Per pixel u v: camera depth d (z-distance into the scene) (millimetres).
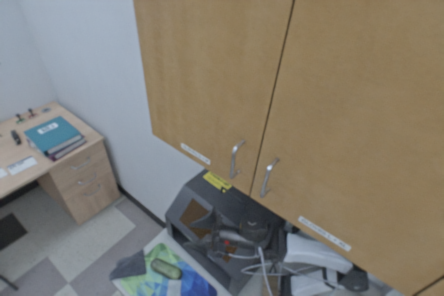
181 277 1063
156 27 574
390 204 436
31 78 2058
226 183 1121
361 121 396
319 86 410
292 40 400
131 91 1435
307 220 583
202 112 623
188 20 508
